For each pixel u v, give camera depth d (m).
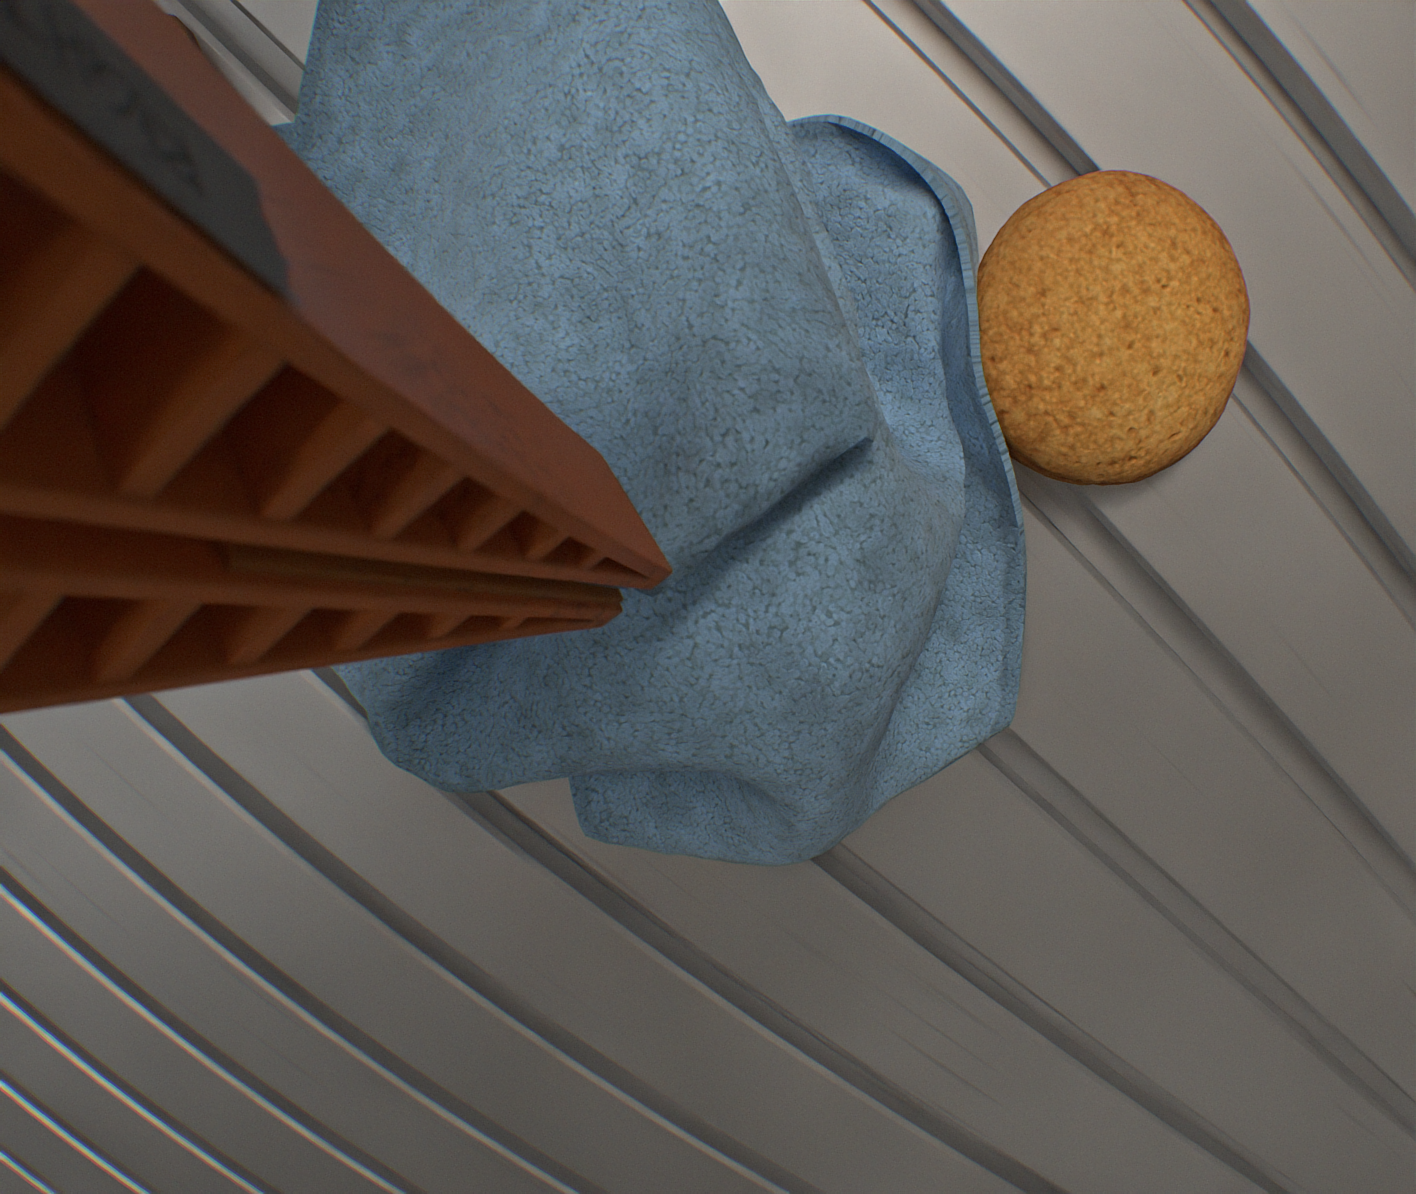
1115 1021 0.254
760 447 0.133
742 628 0.153
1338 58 0.187
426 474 0.068
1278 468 0.211
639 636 0.156
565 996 0.246
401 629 0.090
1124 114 0.190
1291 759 0.246
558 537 0.092
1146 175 0.183
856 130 0.180
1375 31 0.185
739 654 0.154
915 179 0.188
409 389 0.059
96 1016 0.249
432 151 0.170
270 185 0.053
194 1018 0.249
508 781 0.174
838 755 0.169
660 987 0.246
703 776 0.211
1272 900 0.245
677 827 0.216
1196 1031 0.257
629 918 0.246
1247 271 0.199
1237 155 0.192
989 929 0.243
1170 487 0.212
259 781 0.226
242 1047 0.252
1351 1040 0.262
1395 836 0.241
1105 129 0.191
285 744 0.223
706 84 0.146
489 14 0.163
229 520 0.055
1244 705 0.241
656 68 0.144
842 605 0.156
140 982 0.245
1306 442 0.222
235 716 0.221
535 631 0.111
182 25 0.172
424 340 0.071
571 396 0.144
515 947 0.241
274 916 0.238
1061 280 0.177
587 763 0.166
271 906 0.237
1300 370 0.205
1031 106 0.190
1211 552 0.216
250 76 0.181
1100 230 0.176
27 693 0.054
